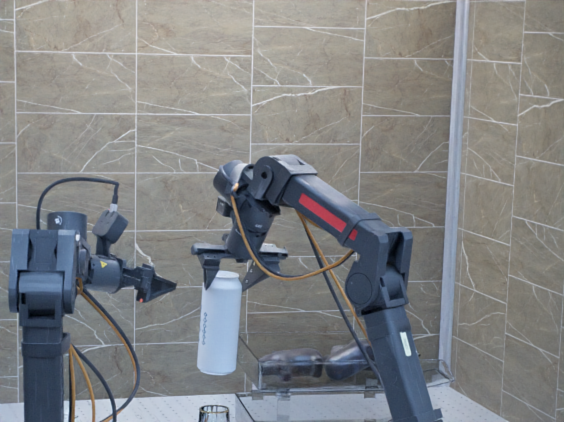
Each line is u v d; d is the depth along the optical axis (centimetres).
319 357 276.1
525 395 294.6
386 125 316.4
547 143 282.7
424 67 316.2
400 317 238.0
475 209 314.0
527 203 291.2
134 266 307.9
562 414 280.3
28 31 293.5
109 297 307.8
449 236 322.9
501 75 300.6
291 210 314.5
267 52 306.7
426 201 322.1
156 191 306.2
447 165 321.7
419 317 326.8
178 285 311.2
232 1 302.9
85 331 307.8
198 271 311.7
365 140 315.8
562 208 277.8
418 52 315.2
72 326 306.9
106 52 298.2
